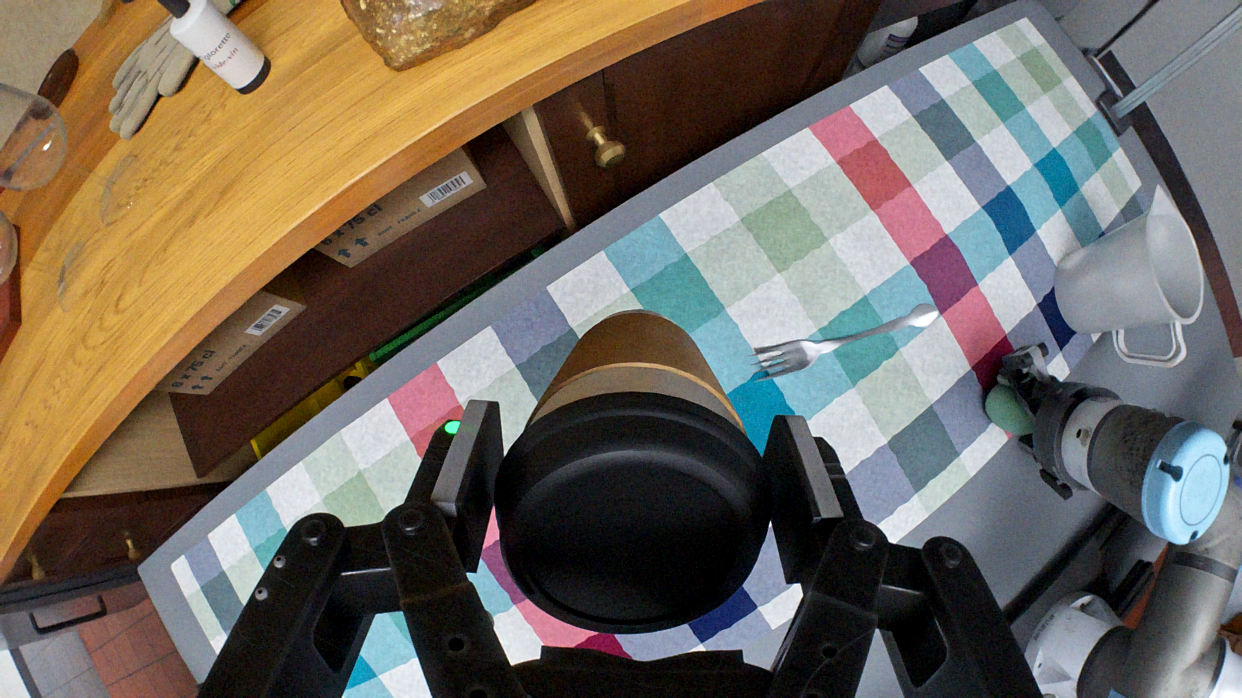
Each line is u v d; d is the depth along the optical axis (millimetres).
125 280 327
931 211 488
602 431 109
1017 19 515
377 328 746
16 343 332
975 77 504
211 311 334
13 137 376
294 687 66
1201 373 453
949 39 513
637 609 125
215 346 656
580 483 111
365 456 483
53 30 329
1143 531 439
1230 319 778
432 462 114
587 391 124
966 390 469
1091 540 412
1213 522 154
